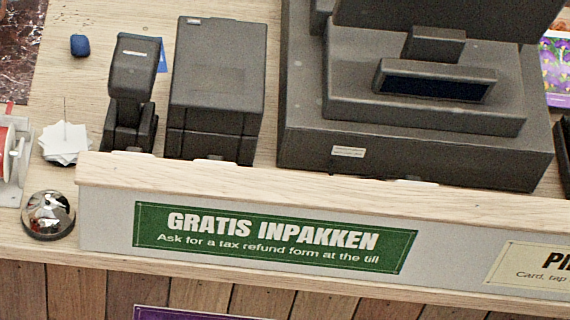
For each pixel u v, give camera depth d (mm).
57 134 1731
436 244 1524
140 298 1792
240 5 1951
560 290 1584
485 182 1709
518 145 1642
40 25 1905
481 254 1532
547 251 1508
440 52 1607
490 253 1528
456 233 1498
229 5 1950
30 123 1742
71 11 1931
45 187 1706
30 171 1723
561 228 1462
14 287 1808
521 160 1657
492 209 1477
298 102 1680
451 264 1561
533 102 1693
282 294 1732
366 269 1595
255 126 1648
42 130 1772
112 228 1581
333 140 1667
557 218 1471
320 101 1683
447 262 1558
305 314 1775
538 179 1689
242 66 1668
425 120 1637
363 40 1691
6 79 1830
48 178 1716
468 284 1598
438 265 1566
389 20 1595
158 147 1758
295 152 1701
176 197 1502
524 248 1508
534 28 1572
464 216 1469
